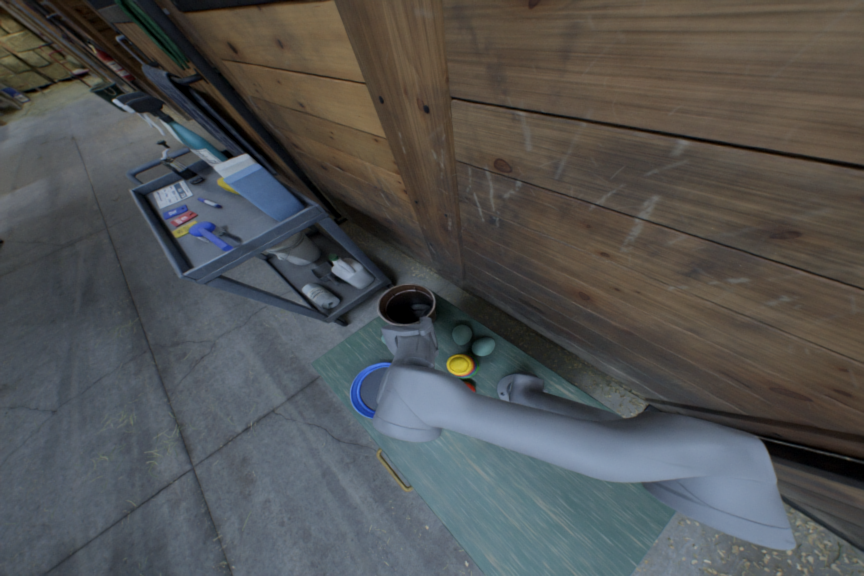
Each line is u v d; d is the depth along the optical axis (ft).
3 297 6.390
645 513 1.449
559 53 0.863
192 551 2.964
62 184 10.198
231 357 4.397
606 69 0.819
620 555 1.373
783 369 1.376
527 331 3.884
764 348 1.341
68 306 5.818
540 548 1.431
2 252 7.725
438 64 1.143
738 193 0.865
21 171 11.907
